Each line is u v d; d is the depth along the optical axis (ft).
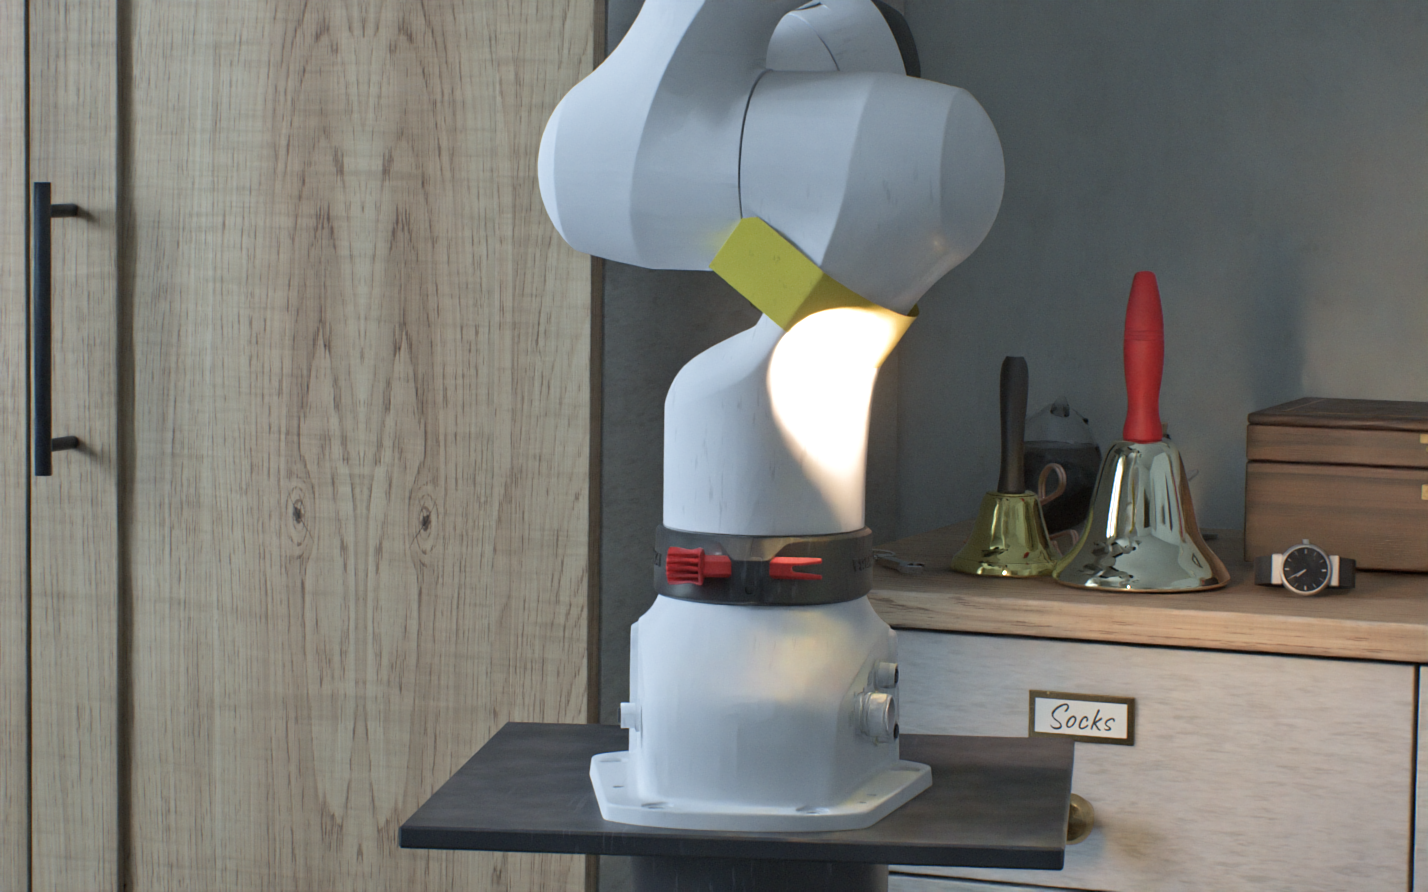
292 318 8.511
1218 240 9.679
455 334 8.359
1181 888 8.182
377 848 8.533
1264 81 9.601
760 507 6.725
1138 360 8.427
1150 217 9.742
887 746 6.939
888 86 6.688
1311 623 7.981
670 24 6.706
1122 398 9.808
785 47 7.863
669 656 6.656
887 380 9.897
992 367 9.937
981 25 9.876
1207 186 9.679
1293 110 9.579
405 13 8.345
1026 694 8.283
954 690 8.347
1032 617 8.216
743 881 6.732
